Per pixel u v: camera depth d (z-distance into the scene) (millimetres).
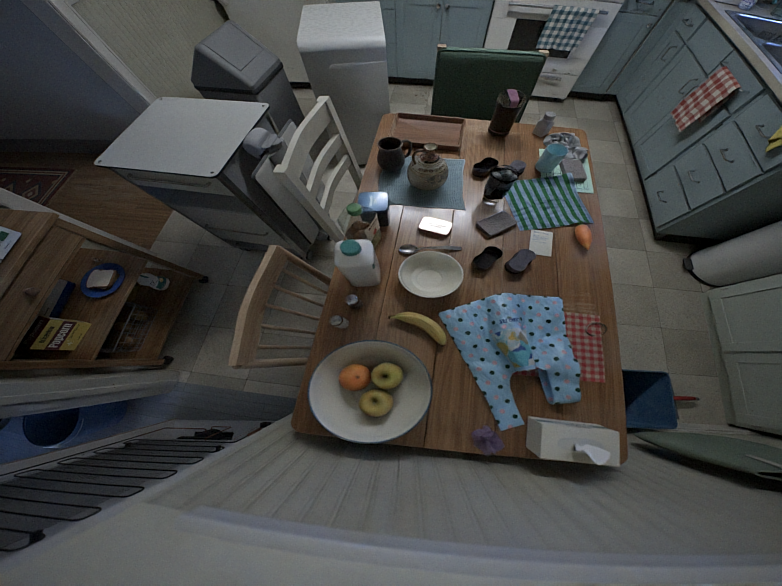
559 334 715
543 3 1524
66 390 869
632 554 311
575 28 1597
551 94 2126
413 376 649
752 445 683
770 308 1143
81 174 1922
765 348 1129
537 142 1006
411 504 413
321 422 565
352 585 245
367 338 717
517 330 665
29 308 786
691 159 1381
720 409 1285
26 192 1855
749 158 1092
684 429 1136
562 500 463
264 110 901
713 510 438
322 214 926
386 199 770
